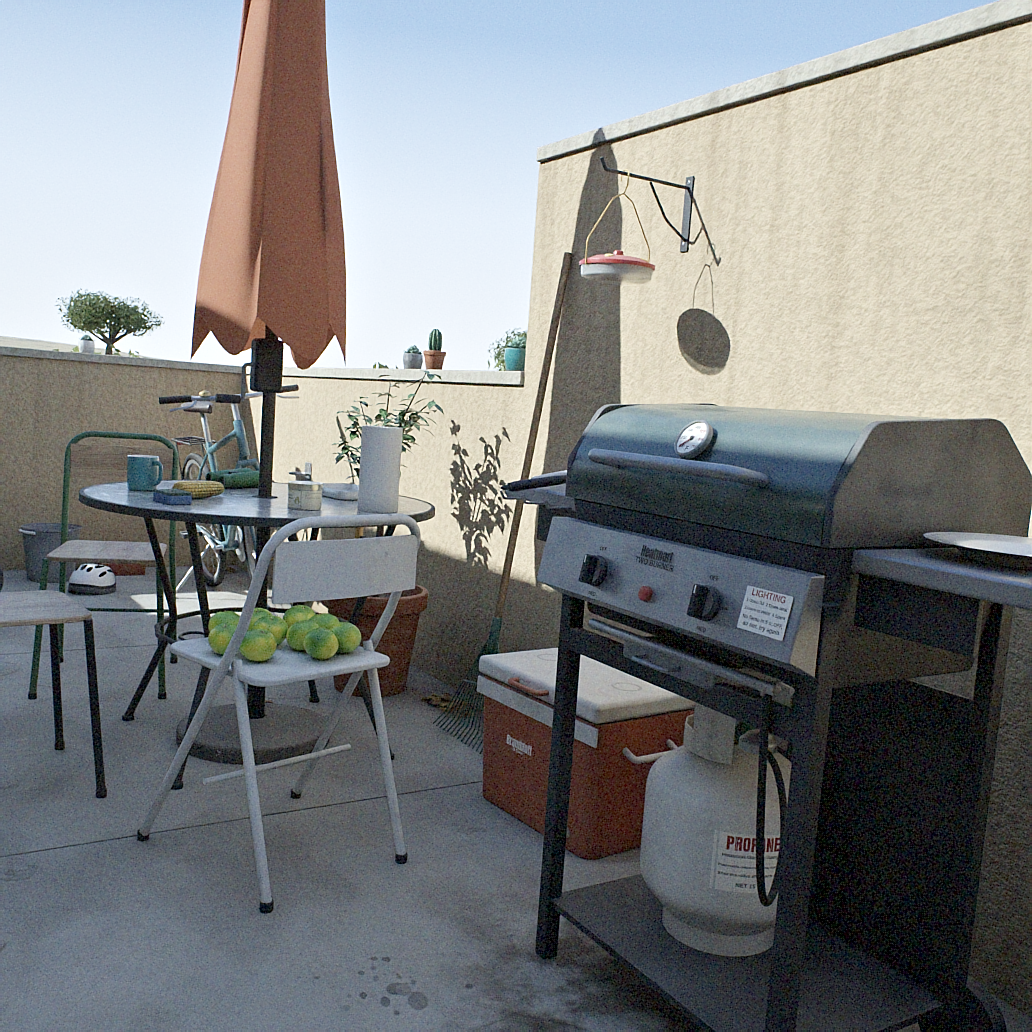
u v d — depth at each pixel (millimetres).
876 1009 1637
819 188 2283
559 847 1921
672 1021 1770
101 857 2222
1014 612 1892
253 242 2709
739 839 1693
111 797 2542
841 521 1353
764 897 1491
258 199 2705
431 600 3866
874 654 1468
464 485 3652
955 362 1995
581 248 3050
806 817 1400
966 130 1976
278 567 1982
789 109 2358
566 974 1894
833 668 1389
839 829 1862
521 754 2556
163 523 5699
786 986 1424
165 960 1845
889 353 2125
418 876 2240
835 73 2234
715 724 1751
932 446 1434
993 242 1928
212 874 2181
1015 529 1566
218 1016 1693
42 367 5273
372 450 2760
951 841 1668
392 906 2100
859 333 2190
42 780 2617
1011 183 1898
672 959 1744
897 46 2092
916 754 1725
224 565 5027
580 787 2371
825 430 1437
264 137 2704
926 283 2051
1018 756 1885
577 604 1870
